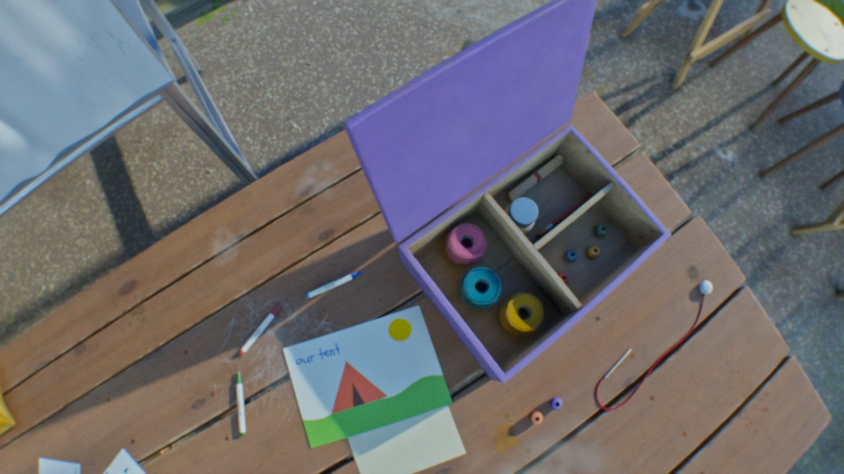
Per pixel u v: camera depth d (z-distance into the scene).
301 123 1.535
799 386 0.529
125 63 0.653
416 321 0.581
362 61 1.617
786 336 1.243
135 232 1.421
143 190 1.472
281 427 0.541
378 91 1.569
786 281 1.302
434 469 0.521
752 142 1.479
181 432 0.539
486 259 0.601
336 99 1.564
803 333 1.242
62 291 1.357
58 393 0.834
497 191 0.599
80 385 0.840
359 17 1.692
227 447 0.533
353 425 0.540
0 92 0.535
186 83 1.618
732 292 0.602
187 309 0.893
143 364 0.569
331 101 1.561
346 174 0.983
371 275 0.604
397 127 0.366
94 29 0.565
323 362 0.567
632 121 1.511
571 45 0.434
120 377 0.563
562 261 0.597
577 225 0.613
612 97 1.545
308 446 0.533
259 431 0.540
